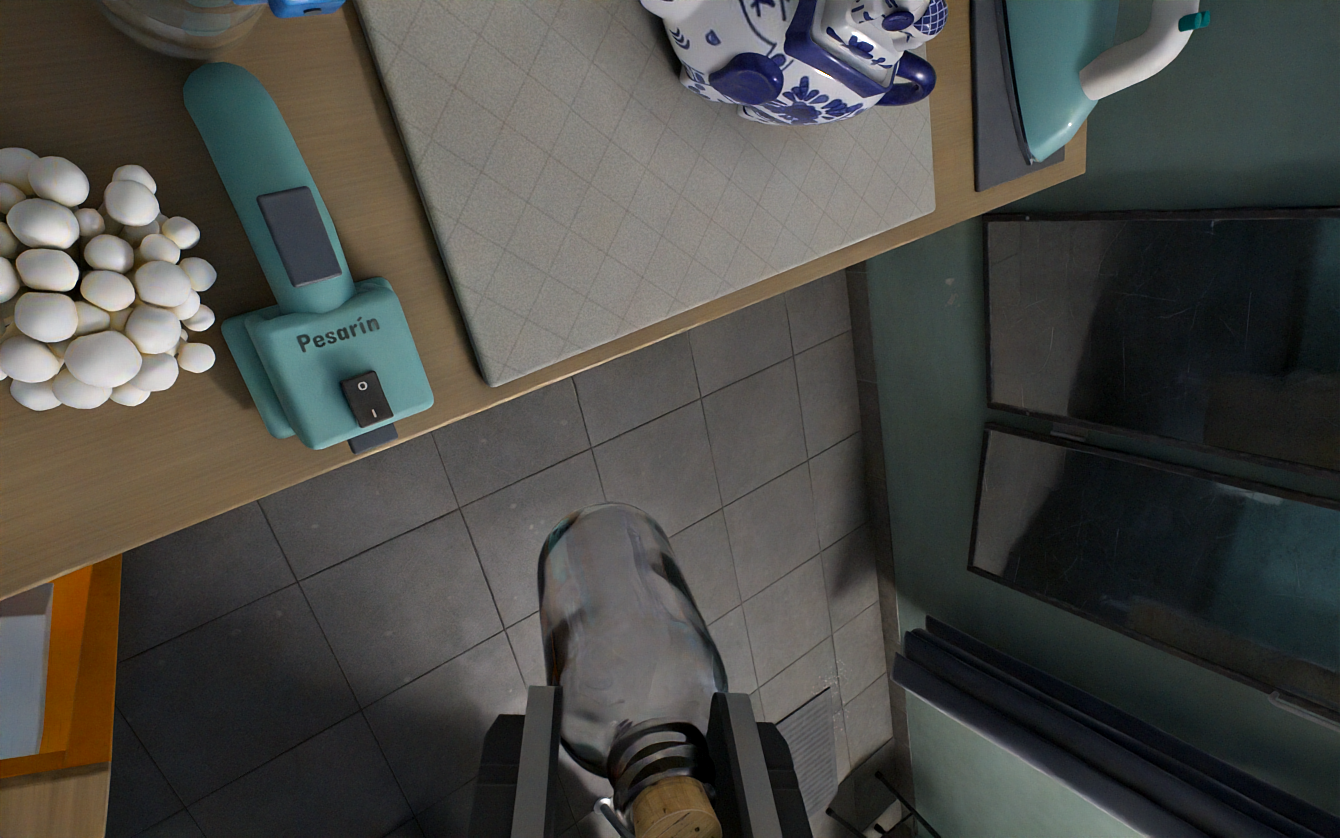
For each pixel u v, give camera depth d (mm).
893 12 367
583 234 456
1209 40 1106
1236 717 1498
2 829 521
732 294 551
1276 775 1478
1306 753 1412
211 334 364
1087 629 1708
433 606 1418
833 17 377
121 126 326
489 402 457
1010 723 1717
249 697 1257
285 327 322
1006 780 2151
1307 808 1364
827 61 395
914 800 2585
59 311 265
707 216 507
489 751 131
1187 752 1519
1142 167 1244
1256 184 1129
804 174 550
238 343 355
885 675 2416
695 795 128
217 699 1228
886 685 2433
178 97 335
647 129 465
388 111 387
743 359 1738
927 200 638
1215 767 1479
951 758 2323
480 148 407
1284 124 1074
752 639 1986
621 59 444
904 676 1957
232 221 358
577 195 447
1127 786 1561
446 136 396
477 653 1498
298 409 333
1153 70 599
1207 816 1418
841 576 2154
